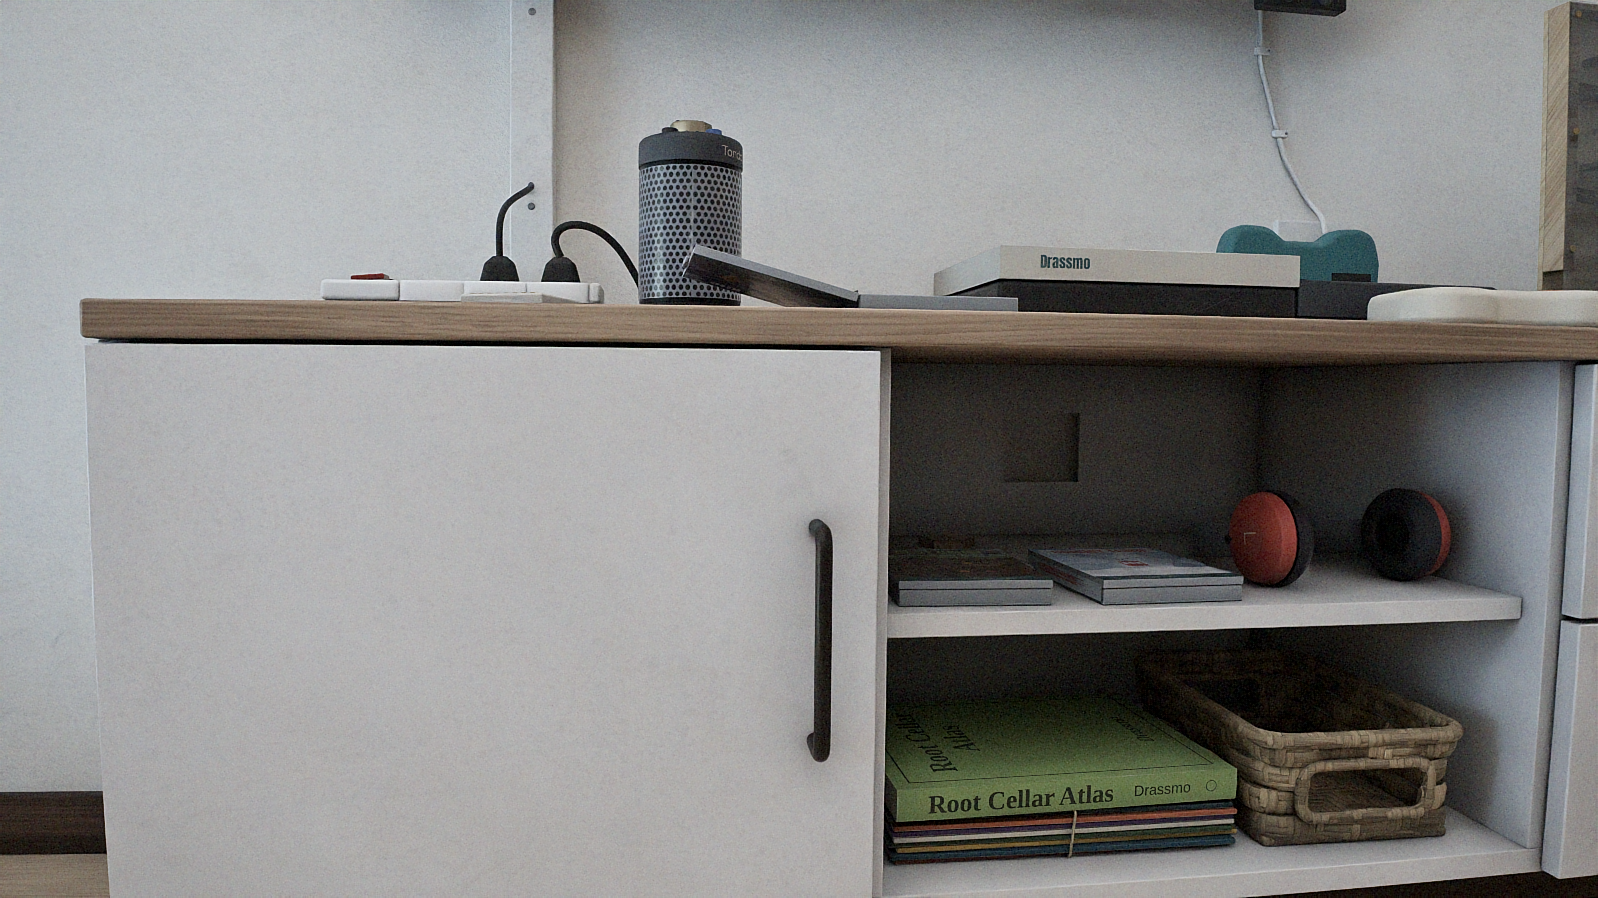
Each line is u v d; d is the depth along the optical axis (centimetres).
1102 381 103.7
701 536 60.5
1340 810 71.8
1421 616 71.0
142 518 56.5
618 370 59.3
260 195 94.9
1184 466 105.4
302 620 58.0
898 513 102.0
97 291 93.6
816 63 100.5
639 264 82.1
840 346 62.7
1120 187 105.0
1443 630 79.8
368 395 57.6
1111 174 104.8
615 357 59.2
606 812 60.8
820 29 100.3
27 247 92.6
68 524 94.6
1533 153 110.7
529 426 58.9
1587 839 69.5
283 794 58.4
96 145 92.8
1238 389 105.6
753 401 60.3
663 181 79.3
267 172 94.8
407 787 59.3
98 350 55.7
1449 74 108.8
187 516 56.8
